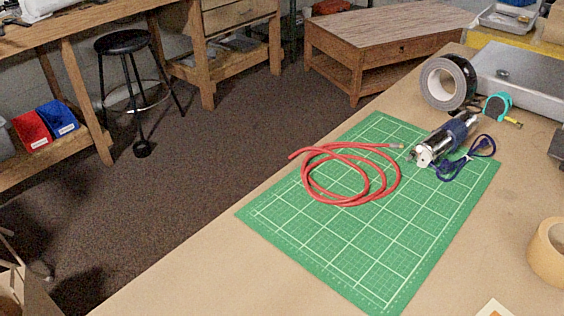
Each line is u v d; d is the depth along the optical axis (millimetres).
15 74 2086
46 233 1708
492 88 872
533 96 811
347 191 645
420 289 491
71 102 2447
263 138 2297
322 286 501
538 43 1172
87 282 1493
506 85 844
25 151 1851
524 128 795
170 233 1707
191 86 2883
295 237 567
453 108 823
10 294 1176
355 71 2390
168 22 2446
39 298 1167
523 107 839
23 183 2006
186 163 2119
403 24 2642
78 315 1371
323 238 564
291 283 506
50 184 1995
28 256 1596
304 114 2509
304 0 3892
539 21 1374
